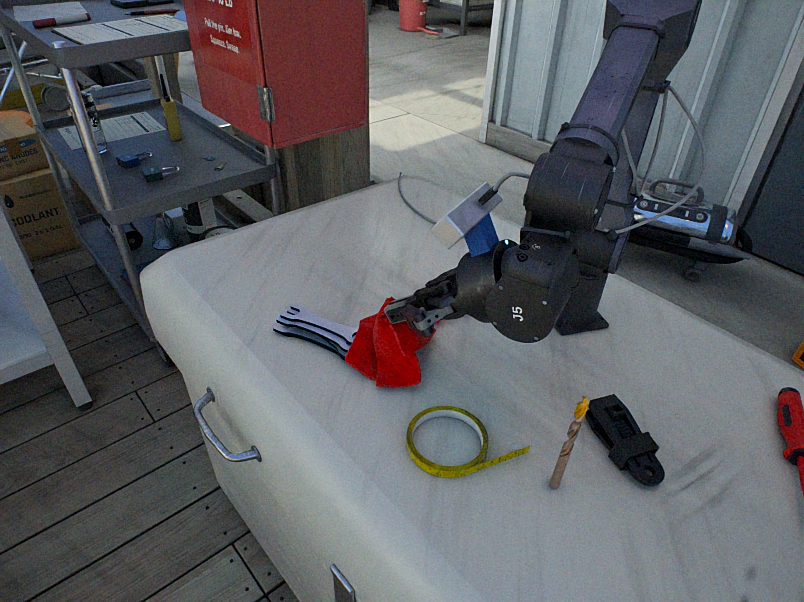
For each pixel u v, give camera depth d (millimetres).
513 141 2848
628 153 620
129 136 1623
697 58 2040
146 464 1286
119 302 1781
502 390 663
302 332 720
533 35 2540
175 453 1315
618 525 522
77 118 1076
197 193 1324
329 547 584
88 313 1734
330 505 555
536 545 503
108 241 1796
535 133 2724
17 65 1520
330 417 618
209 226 1728
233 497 1126
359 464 568
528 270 411
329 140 1256
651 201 1940
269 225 965
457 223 472
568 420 629
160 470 1274
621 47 480
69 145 1558
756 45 1874
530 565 487
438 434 604
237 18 900
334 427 606
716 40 1949
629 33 486
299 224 973
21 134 1783
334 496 556
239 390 673
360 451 582
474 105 3547
